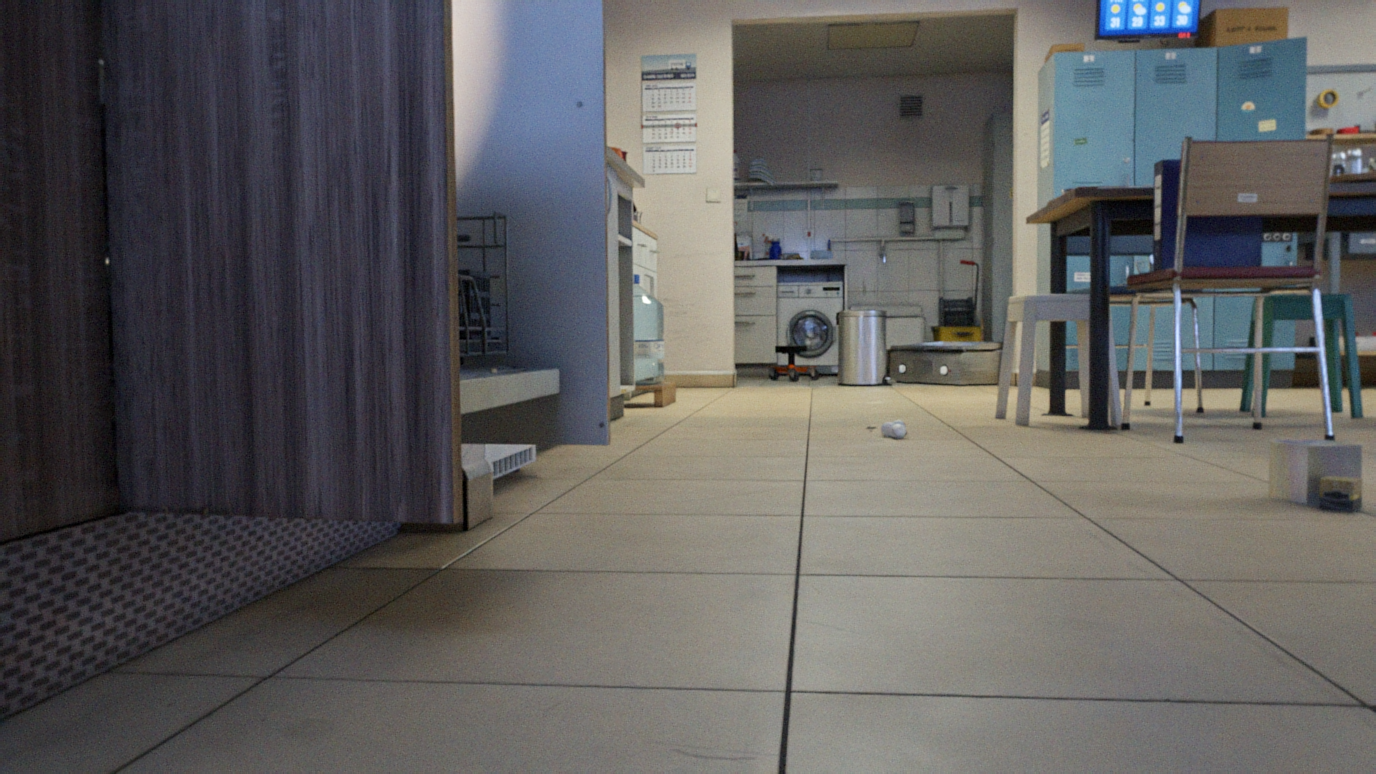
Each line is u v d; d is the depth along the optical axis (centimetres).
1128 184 581.9
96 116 98.6
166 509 100.3
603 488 219.1
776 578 135.6
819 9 643.9
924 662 100.1
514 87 161.0
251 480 97.9
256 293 96.7
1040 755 77.6
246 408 97.6
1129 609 118.7
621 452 288.3
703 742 80.8
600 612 119.6
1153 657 100.9
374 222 93.5
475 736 82.4
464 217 155.8
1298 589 127.1
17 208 88.8
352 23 93.0
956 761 76.7
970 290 878.1
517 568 143.1
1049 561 144.4
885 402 498.0
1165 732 81.8
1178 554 148.1
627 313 420.2
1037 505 192.1
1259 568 138.7
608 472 245.4
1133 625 112.1
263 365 97.0
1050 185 597.9
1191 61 578.8
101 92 109.0
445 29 91.2
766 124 889.8
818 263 830.0
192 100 97.3
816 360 843.5
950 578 134.8
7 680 87.0
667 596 126.7
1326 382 297.7
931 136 875.8
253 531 126.0
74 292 95.6
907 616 116.7
